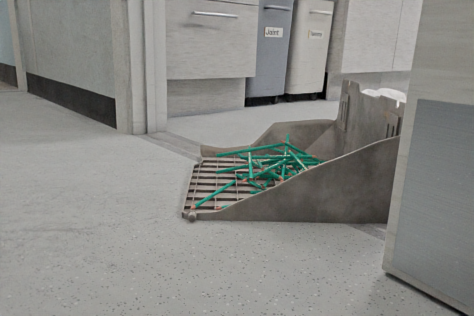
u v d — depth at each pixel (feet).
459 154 1.487
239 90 5.953
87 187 2.735
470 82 1.429
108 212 2.361
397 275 1.768
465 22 1.419
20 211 2.341
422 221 1.636
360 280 1.783
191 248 1.989
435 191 1.577
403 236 1.714
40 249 1.942
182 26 4.870
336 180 2.240
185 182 2.895
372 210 2.311
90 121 4.808
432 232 1.610
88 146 3.734
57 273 1.754
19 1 6.460
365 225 2.326
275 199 2.271
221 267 1.835
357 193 2.271
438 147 1.544
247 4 5.471
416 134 1.605
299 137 3.521
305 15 6.459
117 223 2.227
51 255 1.892
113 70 4.330
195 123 4.938
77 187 2.729
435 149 1.554
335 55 7.088
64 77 5.501
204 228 2.203
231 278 1.754
